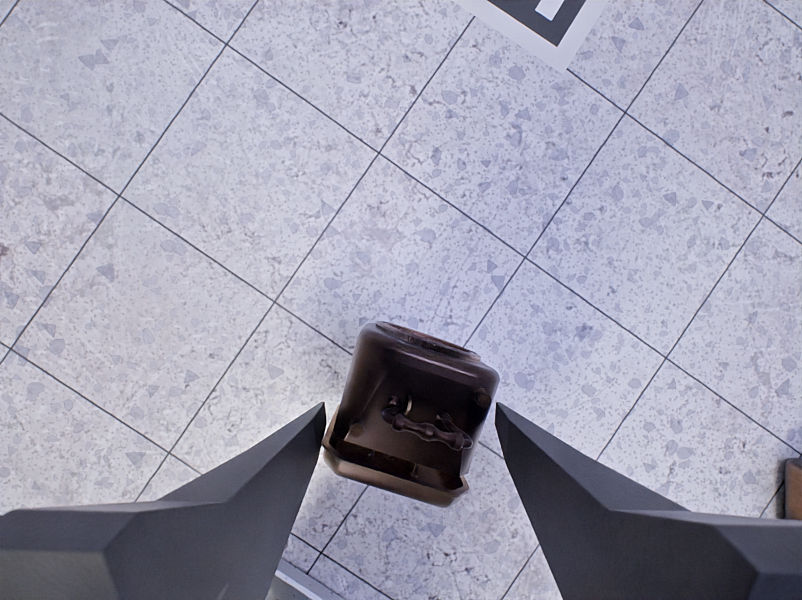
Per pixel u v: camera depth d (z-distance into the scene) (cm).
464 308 16.7
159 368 16.2
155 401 16.2
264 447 8.7
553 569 8.1
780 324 17.3
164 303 16.2
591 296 16.9
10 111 15.8
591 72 16.8
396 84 16.4
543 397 16.9
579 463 7.6
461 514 16.8
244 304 16.3
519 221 16.7
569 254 16.9
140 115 16.0
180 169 16.1
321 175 16.4
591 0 16.7
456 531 16.8
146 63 16.0
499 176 16.7
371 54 16.4
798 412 17.4
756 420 17.3
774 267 17.3
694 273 17.1
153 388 16.2
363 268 16.5
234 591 6.8
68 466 16.1
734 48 17.0
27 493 16.0
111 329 16.1
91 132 15.9
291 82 16.3
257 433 16.4
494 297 16.7
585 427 17.0
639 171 16.9
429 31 16.5
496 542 16.9
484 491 16.8
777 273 17.3
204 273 16.2
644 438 17.1
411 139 16.5
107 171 16.0
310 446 10.4
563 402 16.9
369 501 16.6
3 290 15.9
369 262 16.5
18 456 16.0
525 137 16.7
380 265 16.5
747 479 17.3
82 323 16.0
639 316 17.0
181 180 16.1
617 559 5.9
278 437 9.2
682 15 16.9
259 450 8.5
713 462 17.2
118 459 16.2
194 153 16.1
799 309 17.3
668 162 17.0
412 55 16.5
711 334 17.2
